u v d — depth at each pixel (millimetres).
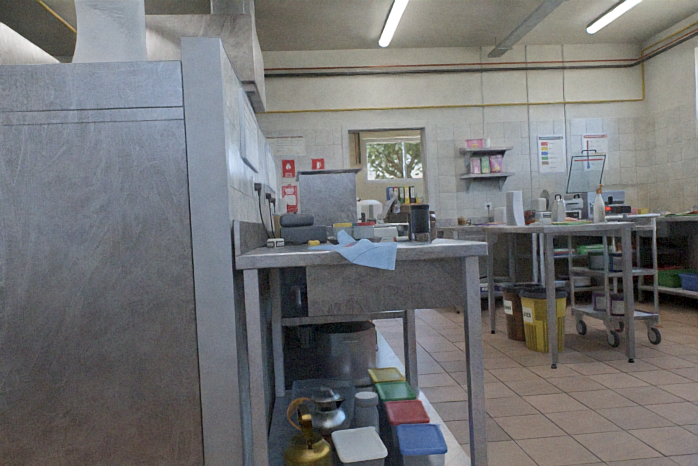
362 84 5786
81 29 1475
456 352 3678
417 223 1461
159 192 1387
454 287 1485
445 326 4604
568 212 5352
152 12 4554
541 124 5955
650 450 2023
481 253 1440
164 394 1396
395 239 1810
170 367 1396
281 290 3851
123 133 1377
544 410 2495
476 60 5886
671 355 3327
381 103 5806
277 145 5702
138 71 1378
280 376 2328
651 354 3373
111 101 1374
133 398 1390
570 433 2218
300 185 2467
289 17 4811
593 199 5356
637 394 2647
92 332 1379
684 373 2948
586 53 5988
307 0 4472
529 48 5933
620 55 6021
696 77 5251
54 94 1362
